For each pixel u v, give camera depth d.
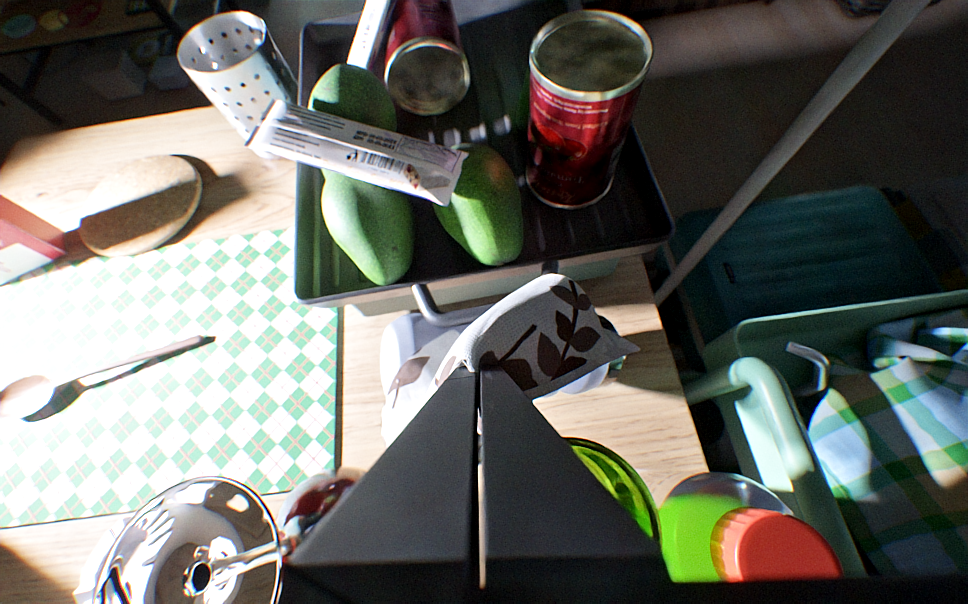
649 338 0.406
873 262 0.842
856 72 0.396
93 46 1.887
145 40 1.836
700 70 1.498
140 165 0.549
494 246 0.273
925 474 0.288
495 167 0.277
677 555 0.189
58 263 0.505
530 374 0.154
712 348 0.416
